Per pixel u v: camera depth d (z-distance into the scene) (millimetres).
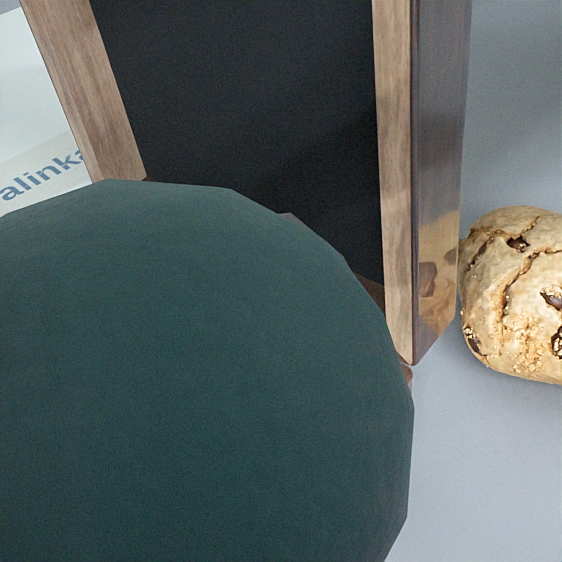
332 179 163
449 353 211
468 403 199
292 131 161
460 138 136
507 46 326
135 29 173
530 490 181
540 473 183
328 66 142
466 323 196
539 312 184
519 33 333
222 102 170
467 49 124
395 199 134
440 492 182
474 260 203
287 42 145
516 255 191
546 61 315
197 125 182
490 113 292
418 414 198
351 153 154
